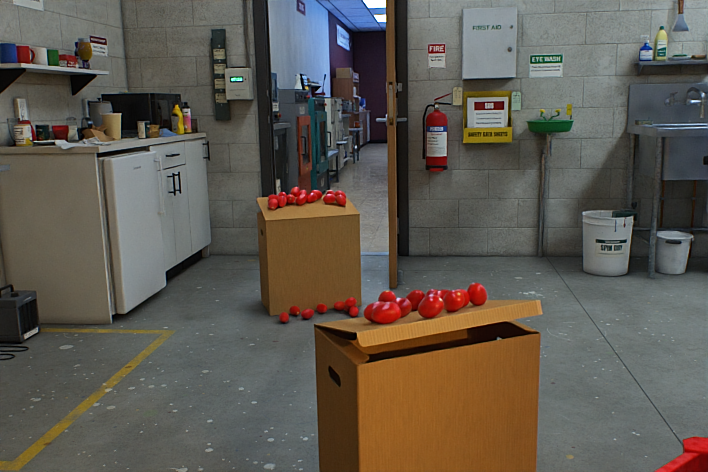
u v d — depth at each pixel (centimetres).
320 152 792.5
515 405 170.2
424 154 457.4
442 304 158.0
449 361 160.4
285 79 994.7
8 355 303.2
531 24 444.9
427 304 157.7
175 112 441.1
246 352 300.6
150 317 354.0
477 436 167.4
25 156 331.7
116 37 466.1
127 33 475.8
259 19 462.6
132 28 474.7
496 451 170.4
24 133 331.5
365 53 1818.8
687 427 223.8
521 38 447.3
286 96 686.2
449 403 162.5
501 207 470.1
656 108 444.6
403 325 154.5
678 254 414.2
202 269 456.5
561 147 457.9
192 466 206.1
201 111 480.6
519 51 449.0
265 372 277.6
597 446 212.8
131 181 353.2
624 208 461.0
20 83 358.0
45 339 323.4
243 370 280.2
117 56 467.5
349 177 1011.9
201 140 471.9
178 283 421.4
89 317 344.6
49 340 321.9
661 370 271.0
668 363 278.0
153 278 381.0
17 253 342.2
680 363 277.7
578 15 440.7
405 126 465.6
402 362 155.5
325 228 352.7
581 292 382.9
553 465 202.3
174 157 422.9
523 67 450.7
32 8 368.4
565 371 272.0
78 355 301.4
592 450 210.4
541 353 291.9
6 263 344.0
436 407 161.2
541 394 251.3
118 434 227.3
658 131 390.0
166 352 302.8
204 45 471.4
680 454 206.9
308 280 355.0
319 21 1288.2
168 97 450.7
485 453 169.2
